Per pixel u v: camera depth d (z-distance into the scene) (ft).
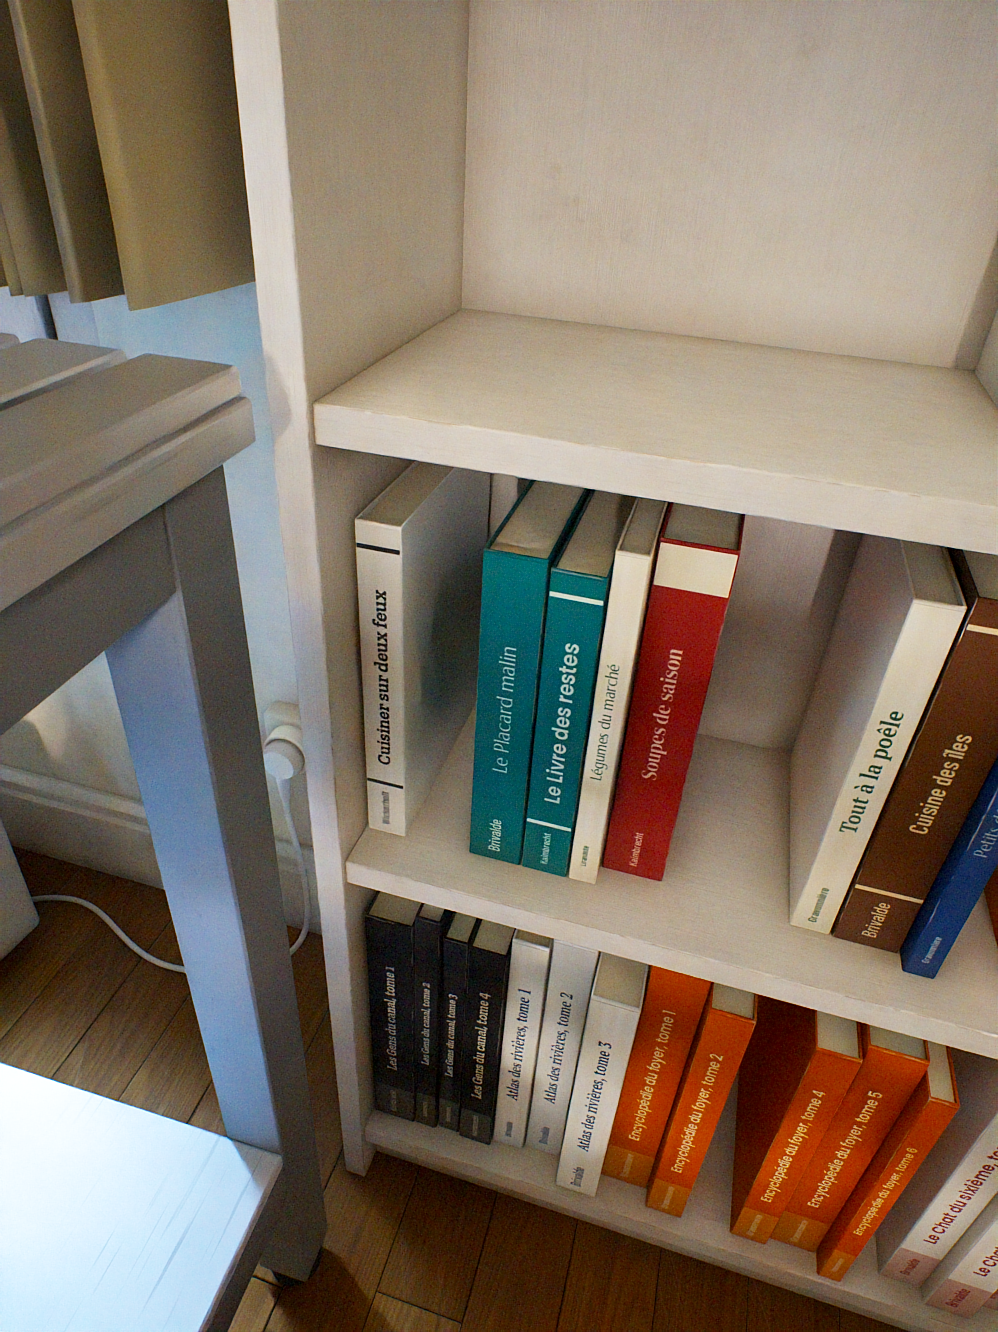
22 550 0.767
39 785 3.315
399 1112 2.455
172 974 3.118
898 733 1.430
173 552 1.051
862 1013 1.618
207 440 1.017
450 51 1.489
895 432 1.285
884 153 1.478
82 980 3.077
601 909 1.744
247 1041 1.660
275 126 1.052
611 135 1.577
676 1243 2.291
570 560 1.465
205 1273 1.704
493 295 1.790
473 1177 2.561
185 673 1.155
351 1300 2.323
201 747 1.228
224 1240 1.754
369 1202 2.526
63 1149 1.882
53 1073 2.793
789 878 1.840
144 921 3.301
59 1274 1.690
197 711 1.189
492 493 2.036
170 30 1.393
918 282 1.566
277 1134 1.849
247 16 0.996
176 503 1.036
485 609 1.496
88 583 0.910
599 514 1.628
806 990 1.628
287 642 2.596
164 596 1.050
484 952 1.952
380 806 1.845
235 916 1.438
